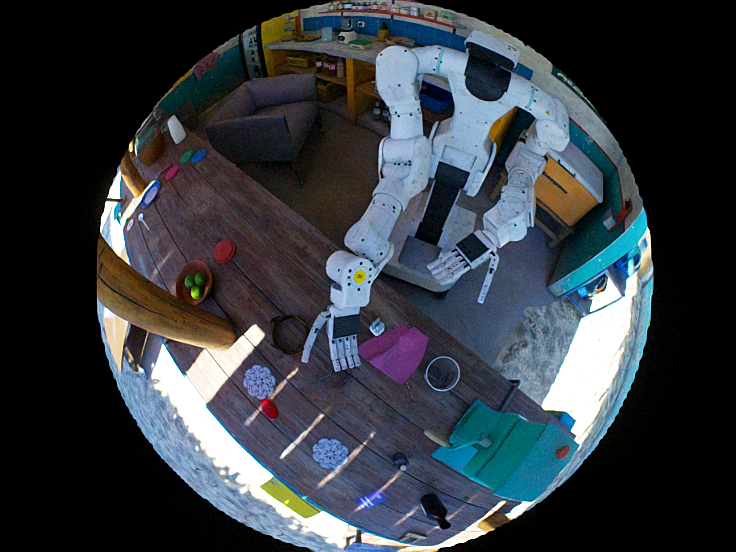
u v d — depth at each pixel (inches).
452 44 54.94
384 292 32.39
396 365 29.44
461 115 24.01
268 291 32.03
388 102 23.29
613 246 40.59
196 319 21.57
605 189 54.04
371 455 25.69
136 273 13.35
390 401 28.03
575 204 56.11
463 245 25.95
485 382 28.78
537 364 62.92
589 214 62.94
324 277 32.85
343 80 77.26
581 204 54.21
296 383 28.38
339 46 61.30
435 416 27.43
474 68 17.32
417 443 26.27
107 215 80.95
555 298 69.82
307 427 26.63
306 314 31.21
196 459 49.27
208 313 25.03
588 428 53.49
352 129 90.72
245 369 28.58
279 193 79.63
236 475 49.60
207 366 28.30
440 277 25.77
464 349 30.18
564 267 65.25
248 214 35.87
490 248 24.36
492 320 67.35
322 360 29.43
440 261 26.75
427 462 25.37
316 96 72.30
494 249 24.36
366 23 61.43
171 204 36.89
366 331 30.74
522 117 63.89
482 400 28.01
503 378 28.91
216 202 36.72
